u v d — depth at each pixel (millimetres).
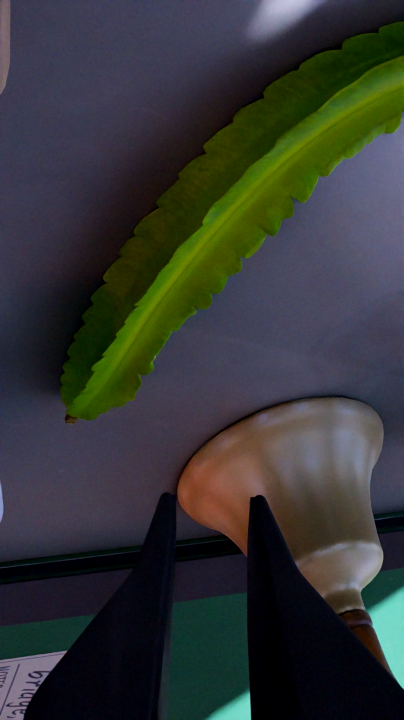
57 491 509
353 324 483
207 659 650
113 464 506
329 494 507
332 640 244
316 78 376
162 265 407
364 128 380
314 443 510
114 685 230
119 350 426
